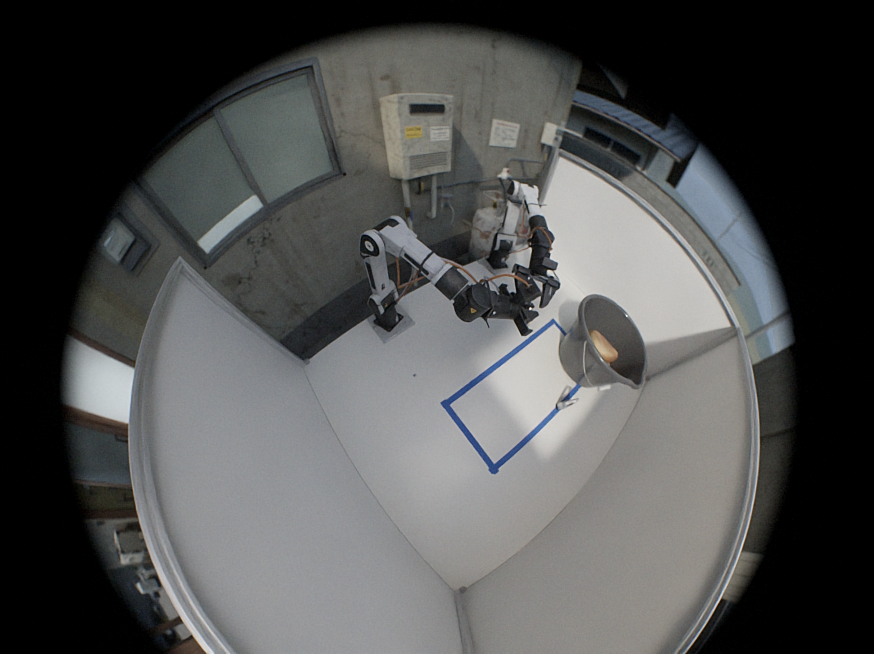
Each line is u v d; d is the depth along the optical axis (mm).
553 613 226
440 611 338
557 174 446
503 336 736
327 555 242
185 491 94
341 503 400
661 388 529
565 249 735
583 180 381
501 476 606
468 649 228
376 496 593
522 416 655
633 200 276
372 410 667
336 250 1012
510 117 480
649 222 284
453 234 1491
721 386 187
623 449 534
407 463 621
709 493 115
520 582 391
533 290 369
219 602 51
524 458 619
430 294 791
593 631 122
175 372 134
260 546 148
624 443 553
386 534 473
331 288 1237
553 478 596
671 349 494
